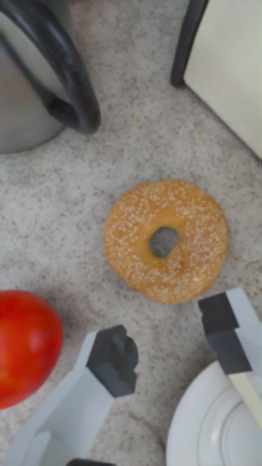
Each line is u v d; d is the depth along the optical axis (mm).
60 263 168
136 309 163
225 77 139
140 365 160
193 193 143
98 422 70
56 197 172
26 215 172
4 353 109
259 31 113
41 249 169
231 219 166
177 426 138
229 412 149
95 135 175
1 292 129
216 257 139
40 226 170
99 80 178
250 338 51
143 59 179
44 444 53
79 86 94
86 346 78
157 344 161
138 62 178
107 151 173
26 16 74
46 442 53
